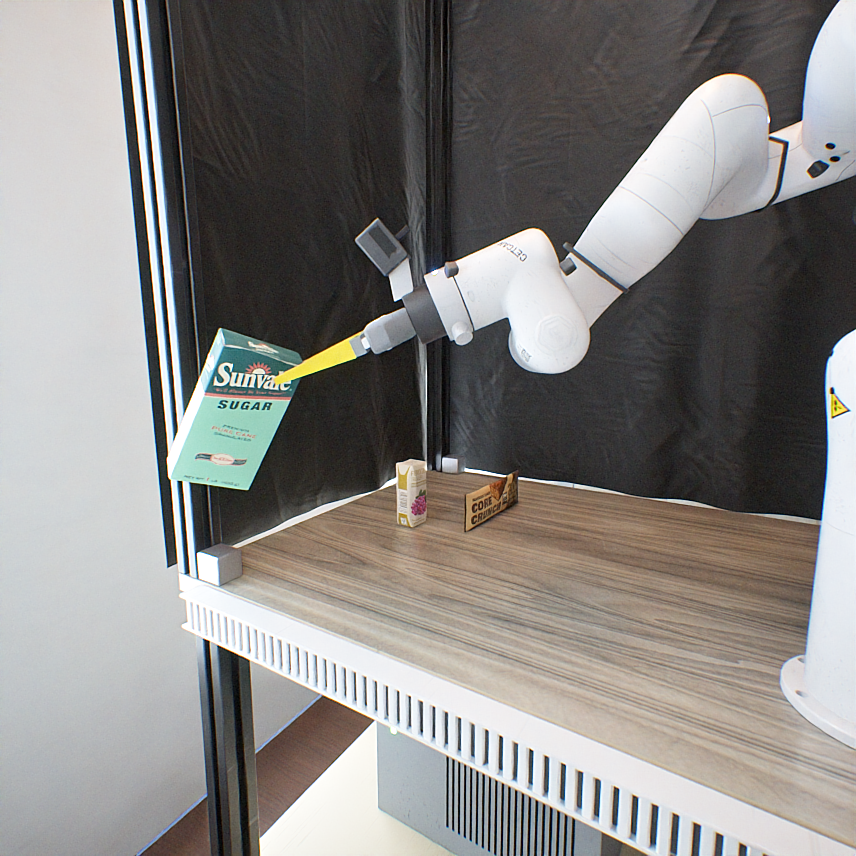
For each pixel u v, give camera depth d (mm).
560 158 994
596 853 680
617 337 991
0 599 825
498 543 773
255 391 564
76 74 857
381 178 999
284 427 854
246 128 747
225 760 707
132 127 610
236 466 603
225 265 725
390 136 1000
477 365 1157
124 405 962
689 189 497
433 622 561
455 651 510
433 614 577
